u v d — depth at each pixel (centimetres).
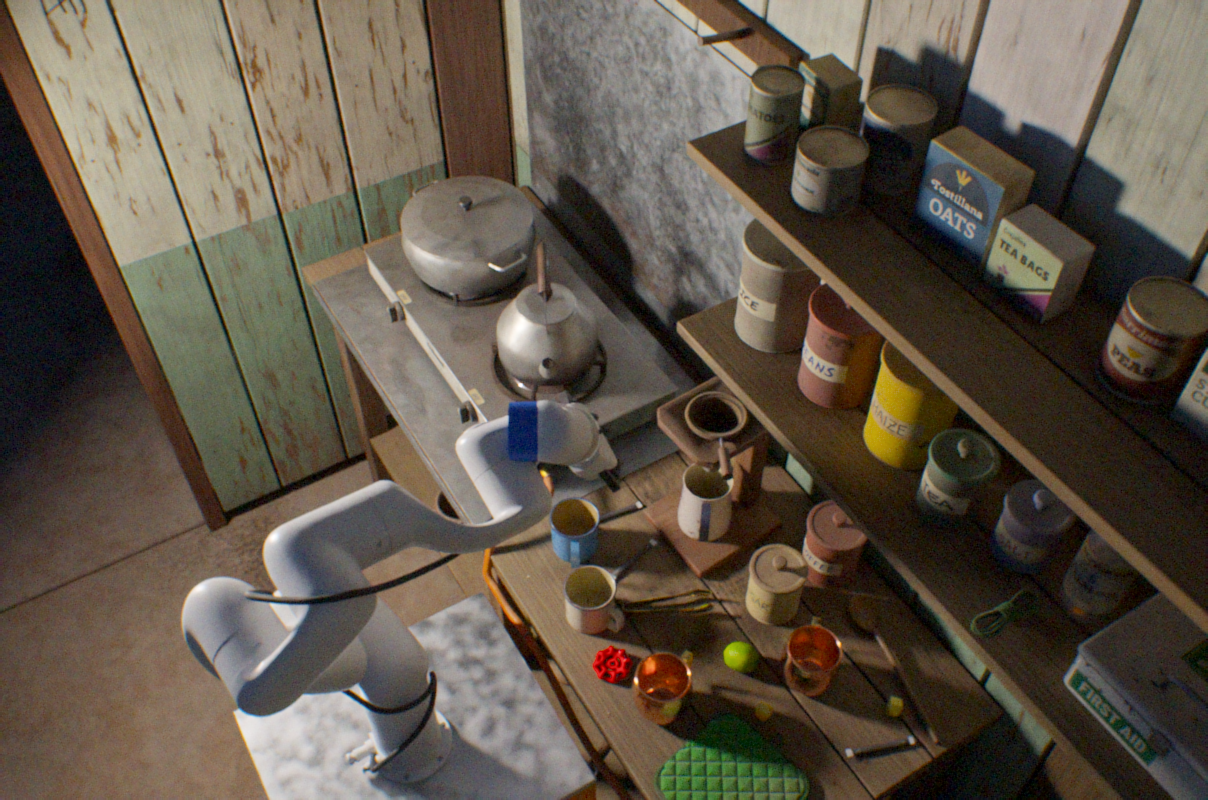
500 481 137.0
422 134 254.5
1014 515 140.0
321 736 176.2
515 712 179.2
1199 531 110.0
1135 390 119.6
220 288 252.1
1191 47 109.6
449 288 226.4
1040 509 140.6
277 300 262.9
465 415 216.6
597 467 152.2
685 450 180.9
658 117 203.8
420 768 171.8
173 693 270.6
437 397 226.7
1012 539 142.2
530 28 235.2
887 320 128.6
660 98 200.5
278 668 121.1
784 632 192.9
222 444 282.9
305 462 303.3
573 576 191.4
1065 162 128.6
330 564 122.9
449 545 133.2
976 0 130.3
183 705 268.6
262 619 126.3
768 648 190.9
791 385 166.5
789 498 211.5
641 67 201.9
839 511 194.6
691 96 191.2
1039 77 126.9
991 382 122.5
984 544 148.4
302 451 299.9
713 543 202.5
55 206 388.8
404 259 241.1
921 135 137.4
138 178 224.6
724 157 148.2
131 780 256.5
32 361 341.0
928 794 205.6
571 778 172.3
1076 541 149.0
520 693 181.4
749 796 172.8
